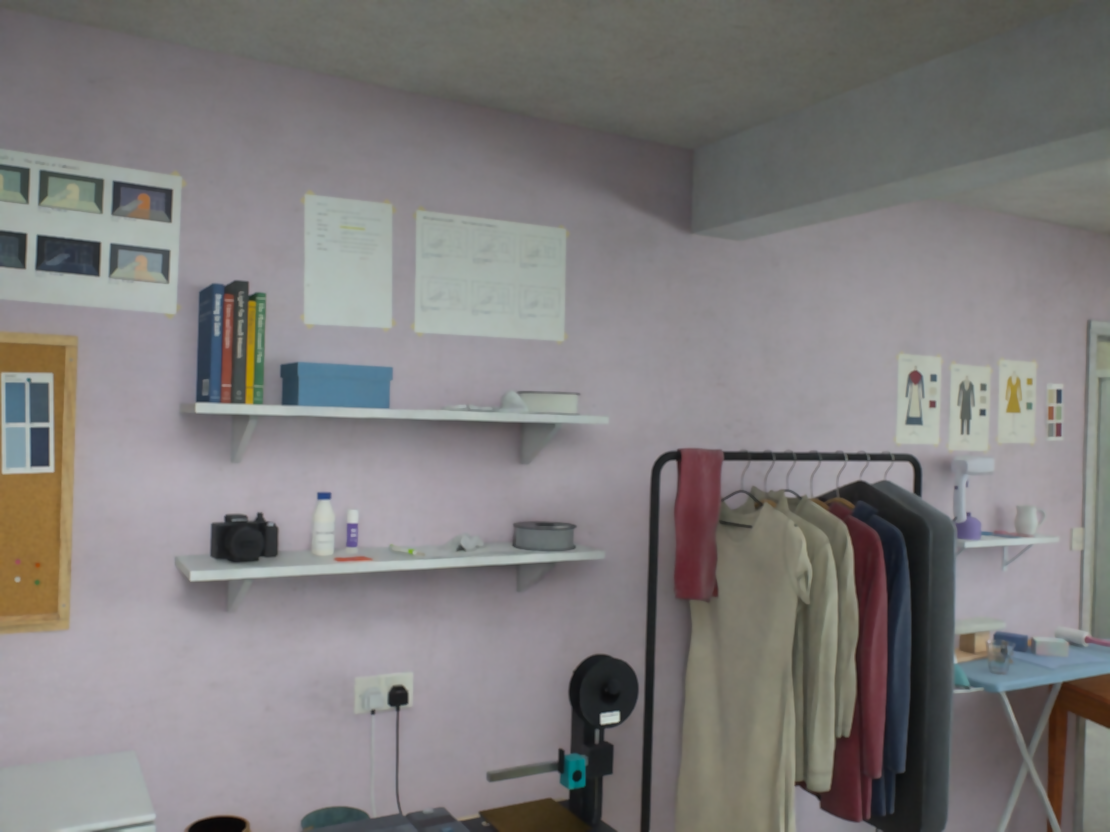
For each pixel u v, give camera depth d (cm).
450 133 234.7
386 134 226.7
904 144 205.8
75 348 193.4
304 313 217.7
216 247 208.2
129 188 199.4
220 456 209.2
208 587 208.4
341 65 213.5
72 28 193.9
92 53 195.8
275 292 214.5
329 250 220.3
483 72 215.2
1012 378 342.3
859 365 304.7
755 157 248.0
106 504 198.2
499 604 243.1
